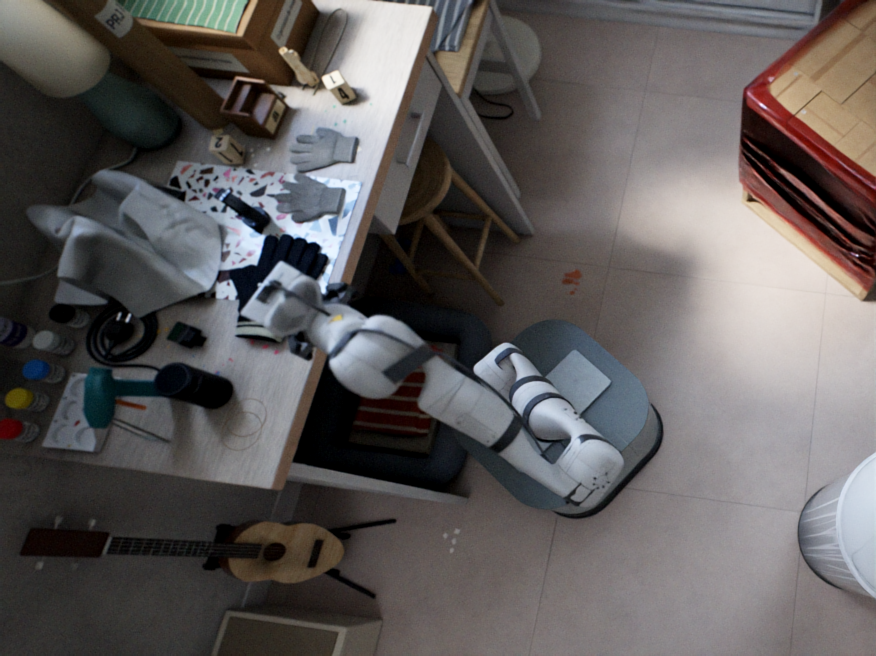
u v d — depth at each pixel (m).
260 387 0.883
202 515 1.301
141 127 0.944
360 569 1.532
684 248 1.773
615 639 1.488
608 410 1.332
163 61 0.883
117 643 1.151
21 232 0.915
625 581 1.524
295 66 0.978
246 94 0.964
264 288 0.658
